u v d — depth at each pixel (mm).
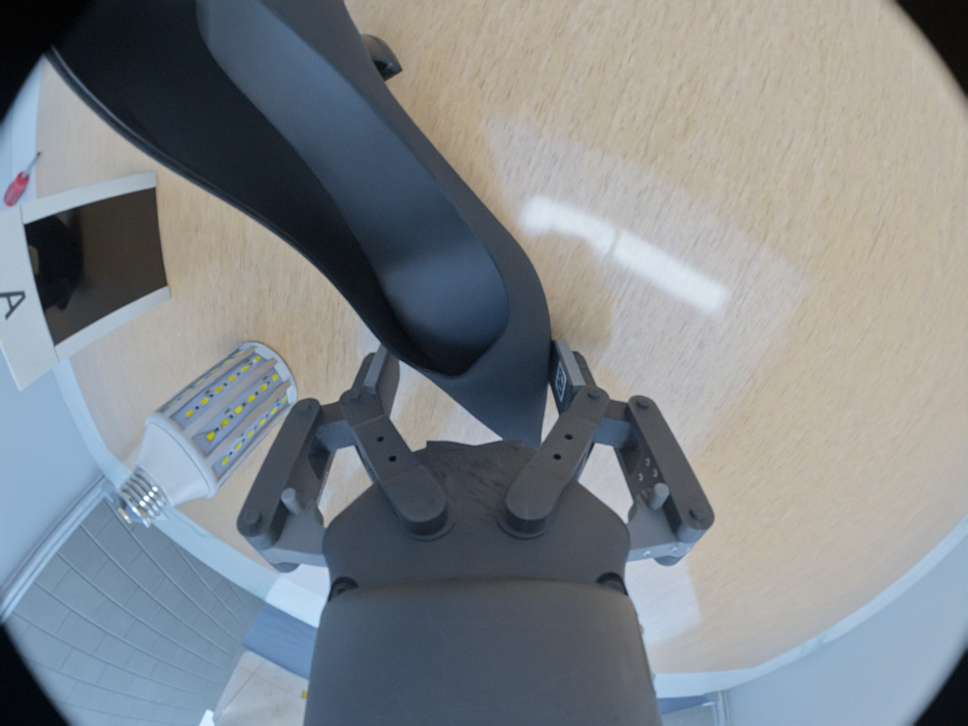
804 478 190
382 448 97
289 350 202
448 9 98
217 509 365
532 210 142
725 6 74
